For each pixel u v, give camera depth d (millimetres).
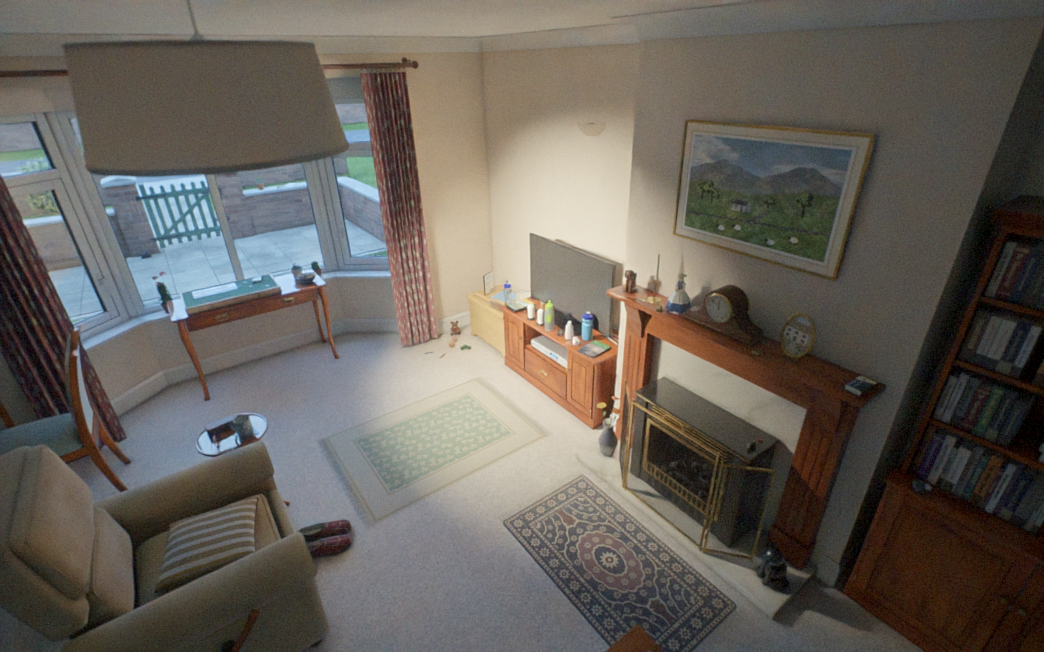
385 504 3003
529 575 2573
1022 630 1883
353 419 3743
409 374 4273
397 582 2554
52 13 1791
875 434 2117
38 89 3155
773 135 2085
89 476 3272
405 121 3898
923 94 1675
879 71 1753
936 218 1742
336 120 1016
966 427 1931
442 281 4725
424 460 3330
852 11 1755
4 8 1627
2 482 1765
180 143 810
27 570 1554
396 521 2896
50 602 1603
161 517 2298
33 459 1861
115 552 1992
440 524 2871
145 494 2281
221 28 2606
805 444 2298
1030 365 1834
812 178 2011
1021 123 1630
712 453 2359
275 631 2080
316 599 2154
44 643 2318
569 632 2312
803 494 2377
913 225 1801
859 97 1823
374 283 4742
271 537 2273
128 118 795
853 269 2003
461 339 4797
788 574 2493
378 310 4869
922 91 1675
